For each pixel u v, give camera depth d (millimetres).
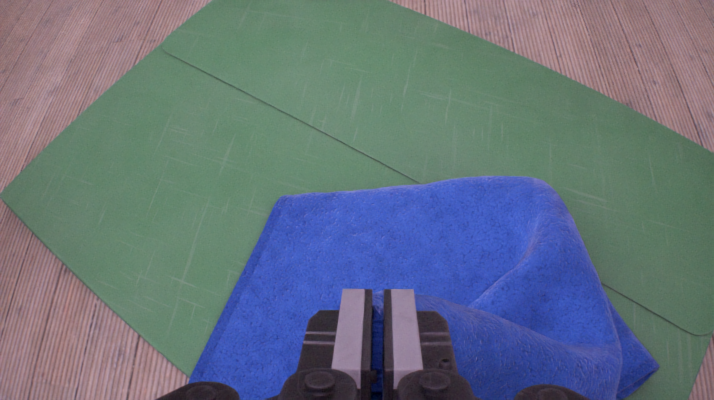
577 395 89
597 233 259
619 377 198
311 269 253
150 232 274
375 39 339
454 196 255
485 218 248
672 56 336
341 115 307
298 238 262
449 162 286
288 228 266
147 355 247
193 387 90
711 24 354
